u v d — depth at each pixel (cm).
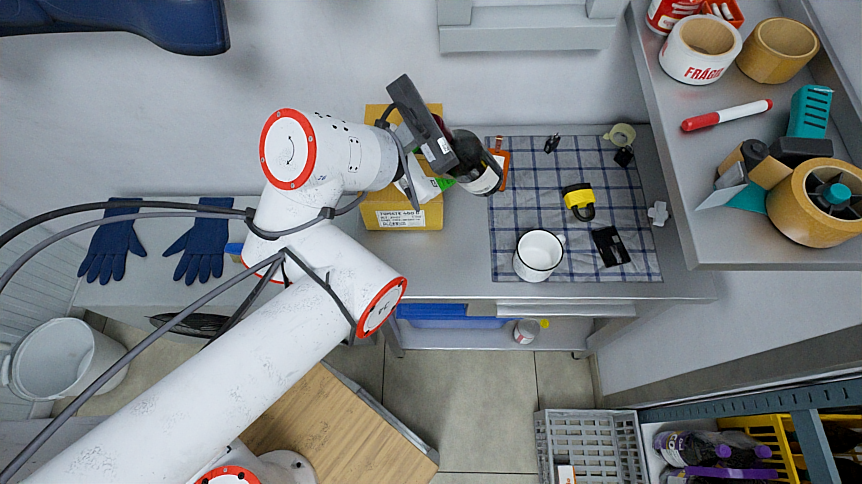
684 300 89.5
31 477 28.5
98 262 128.9
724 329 91.0
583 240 94.8
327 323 40.5
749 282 83.6
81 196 146.3
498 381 169.6
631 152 103.7
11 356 153.7
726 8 72.9
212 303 123.7
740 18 72.0
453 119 108.6
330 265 44.0
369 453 78.7
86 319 186.0
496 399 166.9
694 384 101.5
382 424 80.7
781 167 55.9
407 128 51.7
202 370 34.3
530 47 81.4
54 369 167.2
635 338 132.5
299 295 40.7
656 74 69.3
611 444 159.1
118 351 170.9
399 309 136.8
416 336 157.9
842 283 64.3
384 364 173.9
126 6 63.5
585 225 96.3
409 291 91.5
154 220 135.5
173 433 31.3
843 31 64.1
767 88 67.3
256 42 88.4
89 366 152.8
